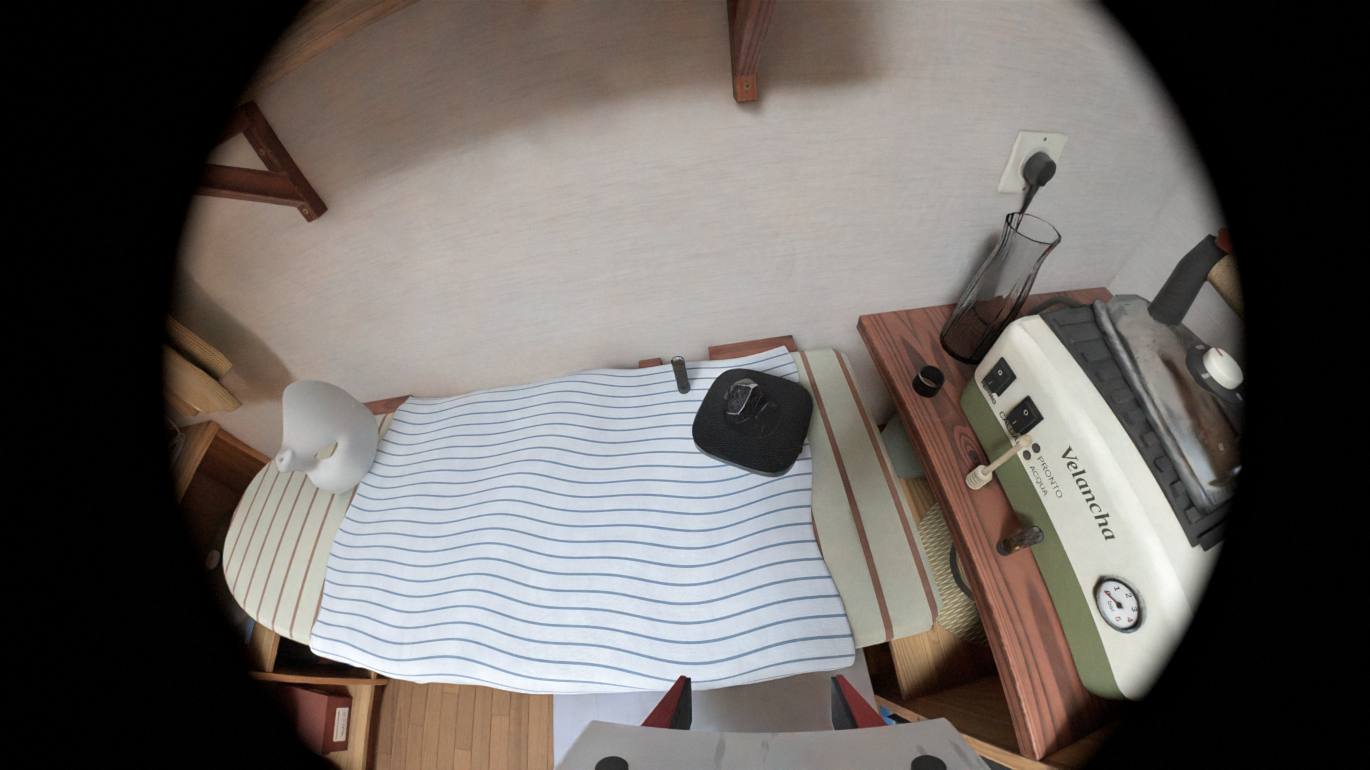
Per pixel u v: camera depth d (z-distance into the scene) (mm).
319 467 384
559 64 266
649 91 295
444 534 390
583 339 539
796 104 314
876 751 50
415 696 893
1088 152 341
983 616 302
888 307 548
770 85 299
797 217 414
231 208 277
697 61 278
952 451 398
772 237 434
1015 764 223
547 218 382
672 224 407
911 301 541
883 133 338
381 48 220
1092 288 537
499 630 320
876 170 371
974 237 449
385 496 428
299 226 322
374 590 348
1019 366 308
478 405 506
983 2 231
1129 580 189
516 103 285
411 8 204
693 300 502
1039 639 262
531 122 301
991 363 349
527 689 290
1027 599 287
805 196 393
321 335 456
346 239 352
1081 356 276
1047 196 396
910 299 538
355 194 315
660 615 323
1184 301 199
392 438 489
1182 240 378
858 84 299
